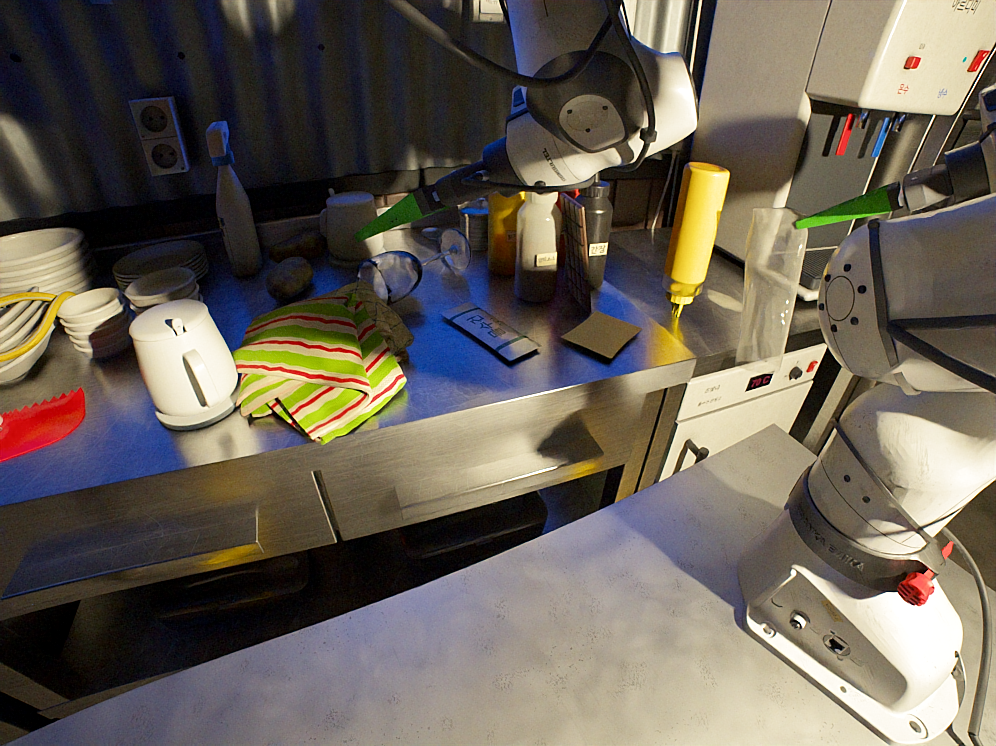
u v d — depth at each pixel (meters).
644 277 0.923
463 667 0.389
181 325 0.423
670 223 1.225
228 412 0.488
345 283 0.755
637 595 0.449
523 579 0.464
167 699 0.345
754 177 0.892
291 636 0.401
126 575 0.437
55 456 0.424
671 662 0.392
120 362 0.562
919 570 0.325
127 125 0.704
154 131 0.686
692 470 0.588
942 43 0.639
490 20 0.790
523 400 0.535
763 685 0.370
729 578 0.461
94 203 0.738
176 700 0.345
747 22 0.806
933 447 0.288
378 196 0.929
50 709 0.588
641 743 0.337
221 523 0.488
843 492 0.336
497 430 0.559
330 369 0.488
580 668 0.389
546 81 0.254
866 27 0.621
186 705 0.343
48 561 0.431
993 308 0.194
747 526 0.515
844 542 0.339
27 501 0.379
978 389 0.238
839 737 0.334
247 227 0.738
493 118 0.928
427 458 0.544
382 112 0.851
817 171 0.839
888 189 0.493
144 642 0.668
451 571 0.822
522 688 0.375
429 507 0.541
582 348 0.616
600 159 0.436
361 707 0.355
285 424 0.483
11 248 0.661
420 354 0.595
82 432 0.454
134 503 0.423
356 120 0.842
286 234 0.882
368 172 0.898
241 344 0.555
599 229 0.694
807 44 0.711
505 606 0.439
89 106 0.662
